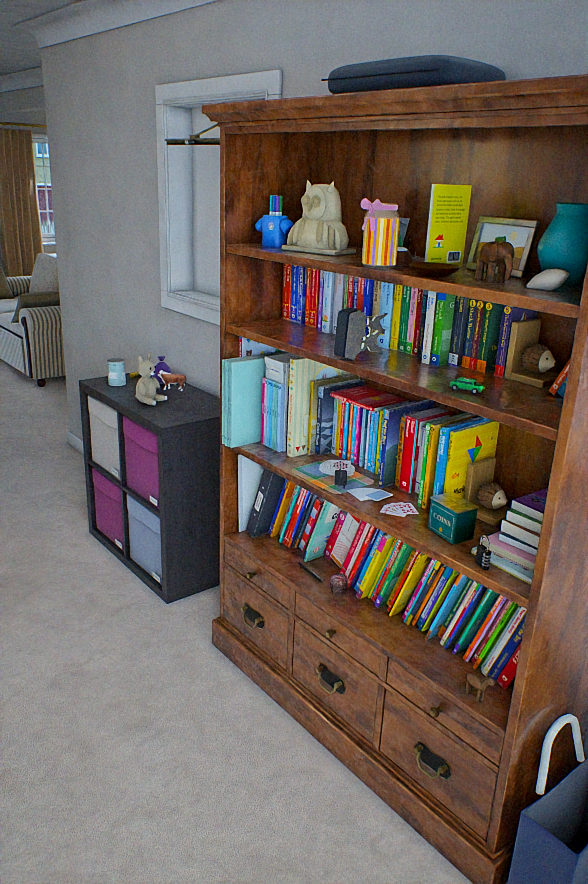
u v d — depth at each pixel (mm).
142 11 2995
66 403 5404
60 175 3979
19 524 3579
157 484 2871
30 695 2436
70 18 3445
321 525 2299
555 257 1582
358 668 2087
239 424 2354
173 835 1947
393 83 1687
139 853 1892
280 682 2395
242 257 2258
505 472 1984
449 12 1874
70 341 4325
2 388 5700
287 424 2314
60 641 2717
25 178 8059
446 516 1797
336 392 2260
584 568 1631
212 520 2991
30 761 2168
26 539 3440
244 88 2562
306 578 2295
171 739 2273
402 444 2073
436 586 1985
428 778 1935
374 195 2165
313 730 2293
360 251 2149
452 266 1708
